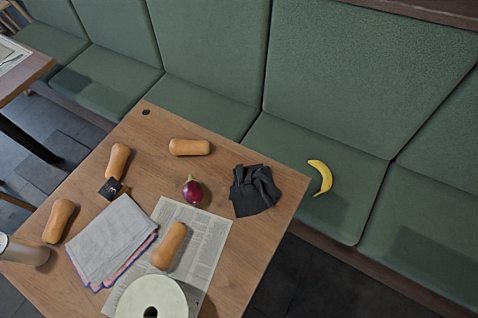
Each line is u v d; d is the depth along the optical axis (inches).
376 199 41.94
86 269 27.62
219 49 44.98
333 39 33.43
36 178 68.44
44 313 26.56
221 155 33.76
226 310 25.20
